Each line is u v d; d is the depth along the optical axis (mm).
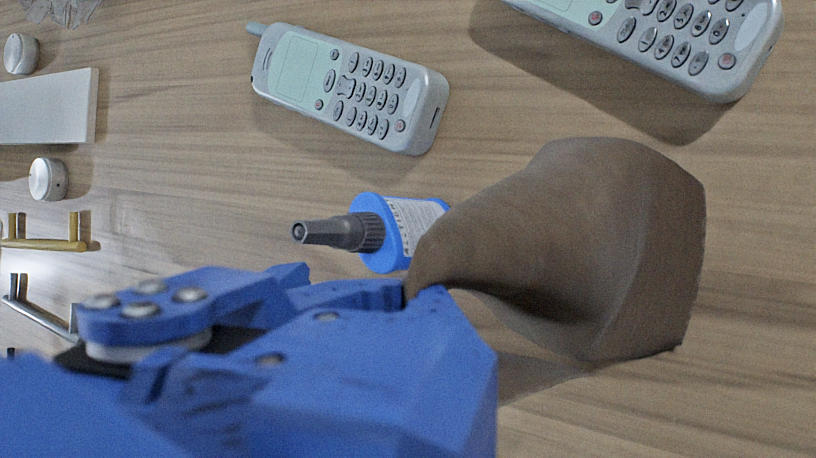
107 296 101
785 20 248
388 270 284
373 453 69
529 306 237
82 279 549
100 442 52
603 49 285
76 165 556
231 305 111
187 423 80
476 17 329
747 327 257
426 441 71
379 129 334
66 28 570
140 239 498
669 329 270
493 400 101
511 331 318
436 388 81
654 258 274
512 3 294
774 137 251
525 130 314
